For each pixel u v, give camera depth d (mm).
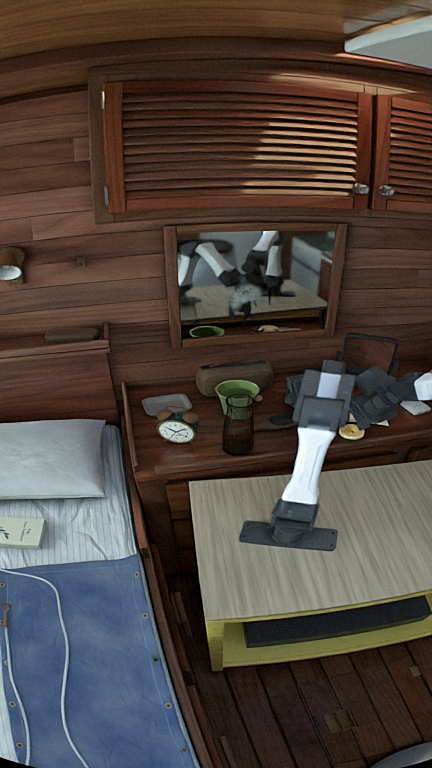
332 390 878
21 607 887
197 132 823
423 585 799
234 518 1013
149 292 1350
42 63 506
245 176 911
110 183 869
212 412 1426
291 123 841
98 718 607
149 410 1428
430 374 948
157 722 611
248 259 1325
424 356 1730
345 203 990
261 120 830
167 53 538
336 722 1010
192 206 940
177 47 530
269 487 1107
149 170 866
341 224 1284
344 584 824
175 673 776
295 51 559
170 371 1554
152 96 751
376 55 530
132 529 1180
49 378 1457
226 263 1321
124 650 805
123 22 398
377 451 1318
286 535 902
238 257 1315
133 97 745
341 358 1538
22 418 1542
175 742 554
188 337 1467
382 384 1004
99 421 1525
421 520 978
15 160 999
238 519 1010
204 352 1529
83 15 342
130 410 1435
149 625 867
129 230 1209
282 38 537
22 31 359
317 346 1598
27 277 1238
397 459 1370
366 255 1392
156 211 951
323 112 824
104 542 1131
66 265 1240
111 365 1494
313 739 922
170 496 1241
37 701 630
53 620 866
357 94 798
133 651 804
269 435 1320
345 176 948
